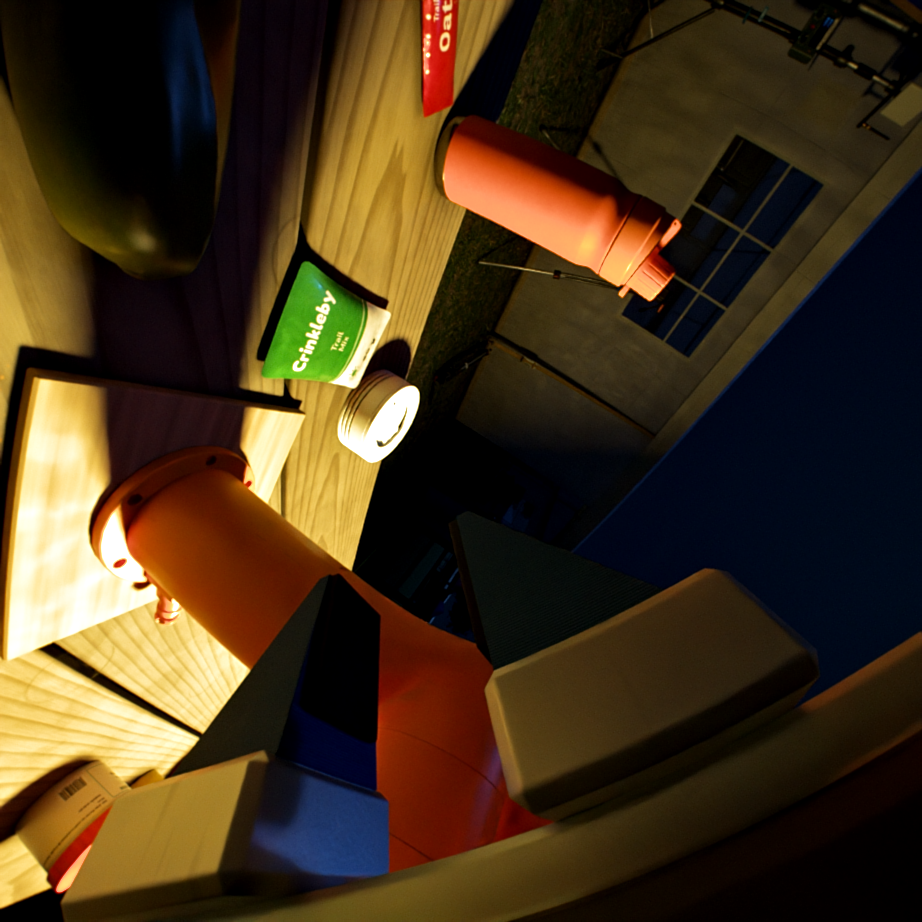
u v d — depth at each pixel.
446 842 0.119
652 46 1.689
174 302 0.151
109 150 0.072
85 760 0.255
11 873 0.224
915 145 1.408
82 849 0.210
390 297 0.326
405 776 0.137
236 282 0.175
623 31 1.597
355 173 0.197
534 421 3.465
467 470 6.497
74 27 0.056
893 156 1.469
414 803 0.127
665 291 1.823
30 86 0.060
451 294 1.929
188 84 0.075
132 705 0.287
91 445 0.141
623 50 1.752
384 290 0.310
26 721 0.181
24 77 0.059
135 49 0.063
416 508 4.857
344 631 0.054
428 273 0.358
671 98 1.791
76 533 0.154
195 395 0.187
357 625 0.059
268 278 0.193
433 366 2.391
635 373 2.817
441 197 0.289
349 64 0.147
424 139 0.225
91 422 0.136
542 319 2.924
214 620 0.169
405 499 4.131
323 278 0.221
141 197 0.083
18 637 0.147
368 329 0.299
